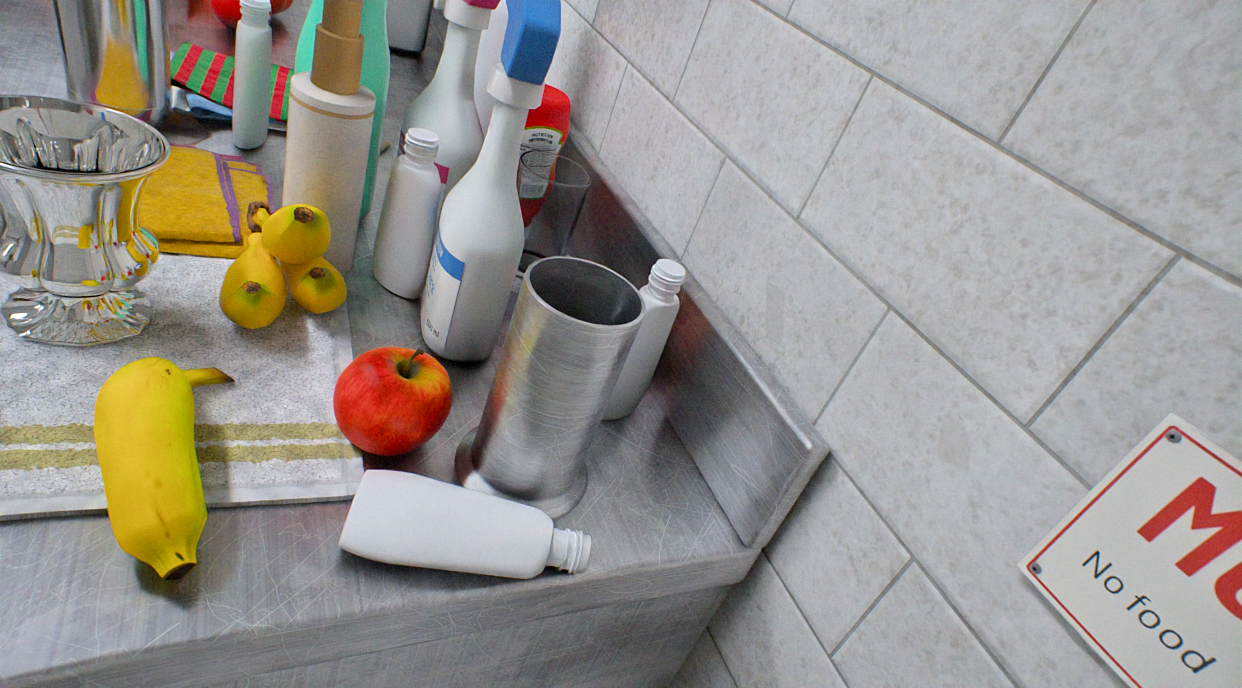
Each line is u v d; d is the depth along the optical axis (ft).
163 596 1.154
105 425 1.188
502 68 1.537
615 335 1.276
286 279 1.750
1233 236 0.950
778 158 1.677
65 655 1.057
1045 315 1.143
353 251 1.935
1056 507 1.125
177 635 1.116
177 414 1.234
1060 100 1.133
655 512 1.633
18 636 1.063
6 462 1.241
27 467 1.244
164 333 1.574
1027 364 1.166
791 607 1.615
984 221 1.234
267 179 2.204
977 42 1.255
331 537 1.326
